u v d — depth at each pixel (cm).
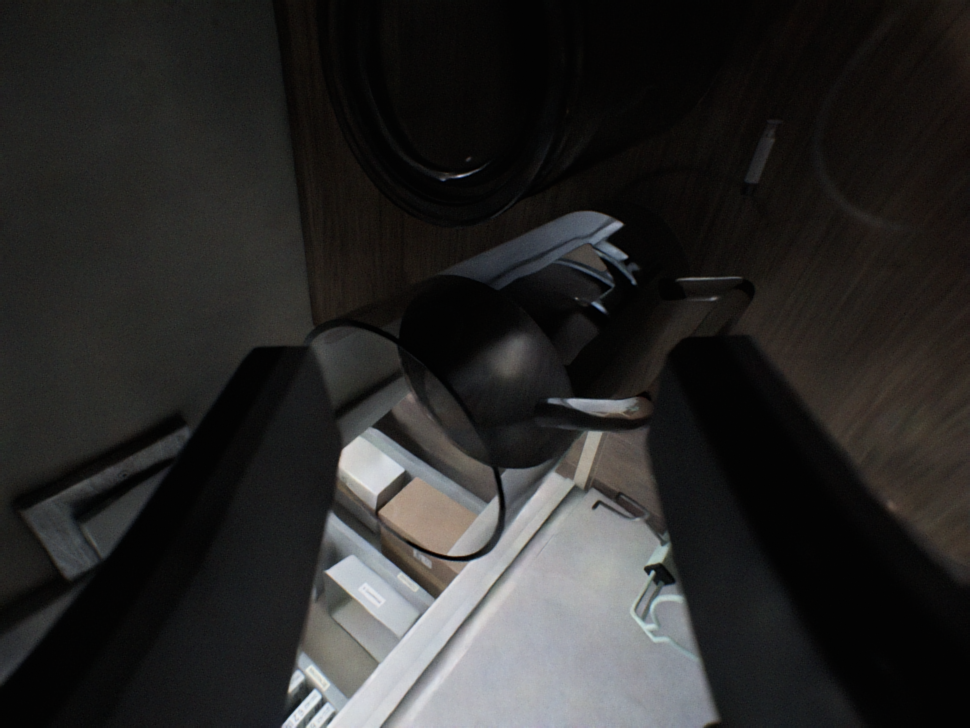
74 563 35.0
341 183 37.2
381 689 126.0
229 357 37.8
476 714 120.6
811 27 24.5
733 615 5.0
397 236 44.0
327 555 194.9
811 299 28.5
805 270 28.1
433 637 135.4
